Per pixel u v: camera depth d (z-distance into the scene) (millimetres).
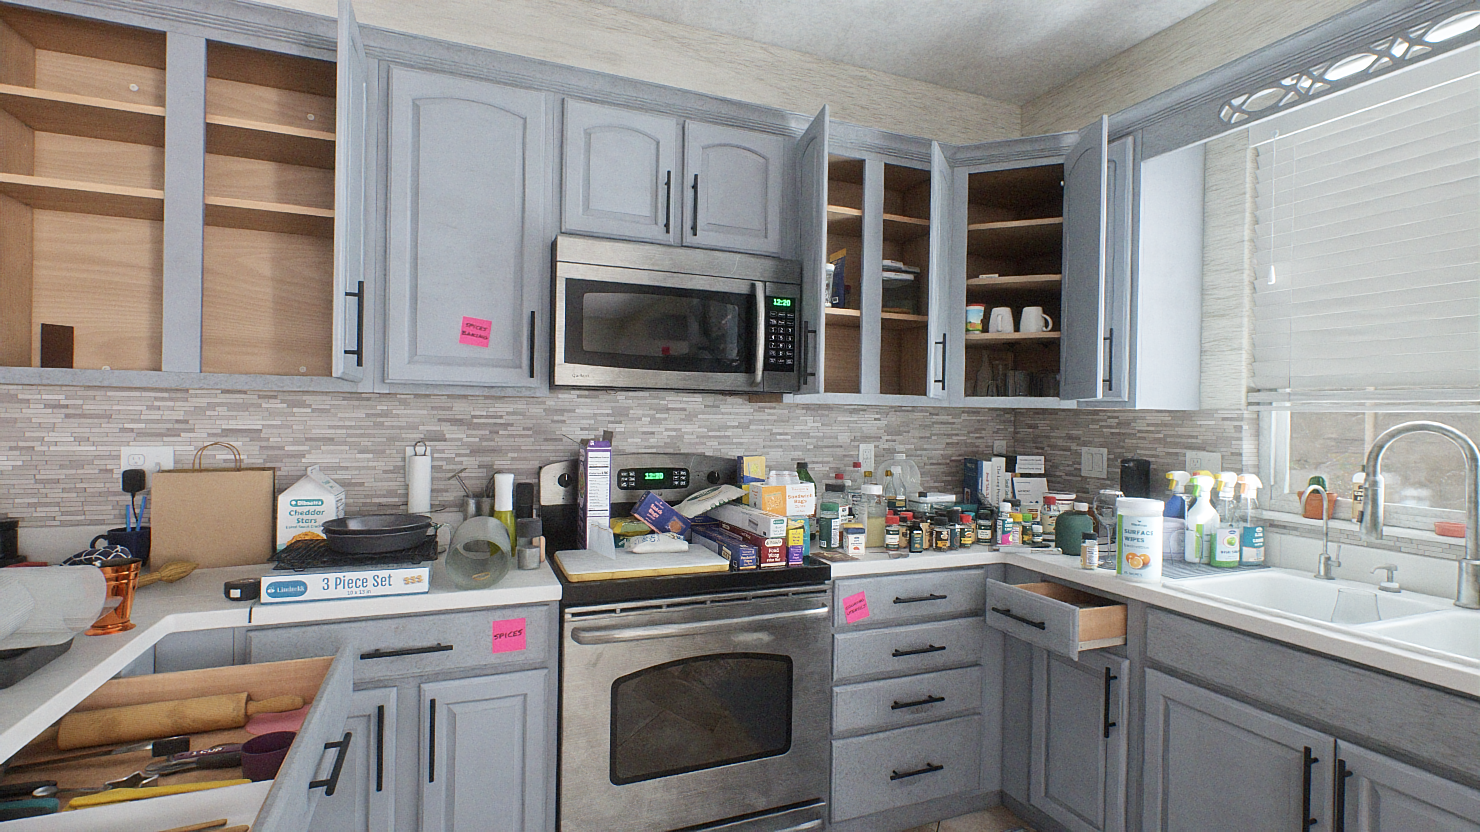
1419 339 1820
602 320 1999
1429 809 1295
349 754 1569
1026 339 2576
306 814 1006
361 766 1583
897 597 2123
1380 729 1360
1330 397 1990
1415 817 1309
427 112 1891
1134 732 1871
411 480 2049
